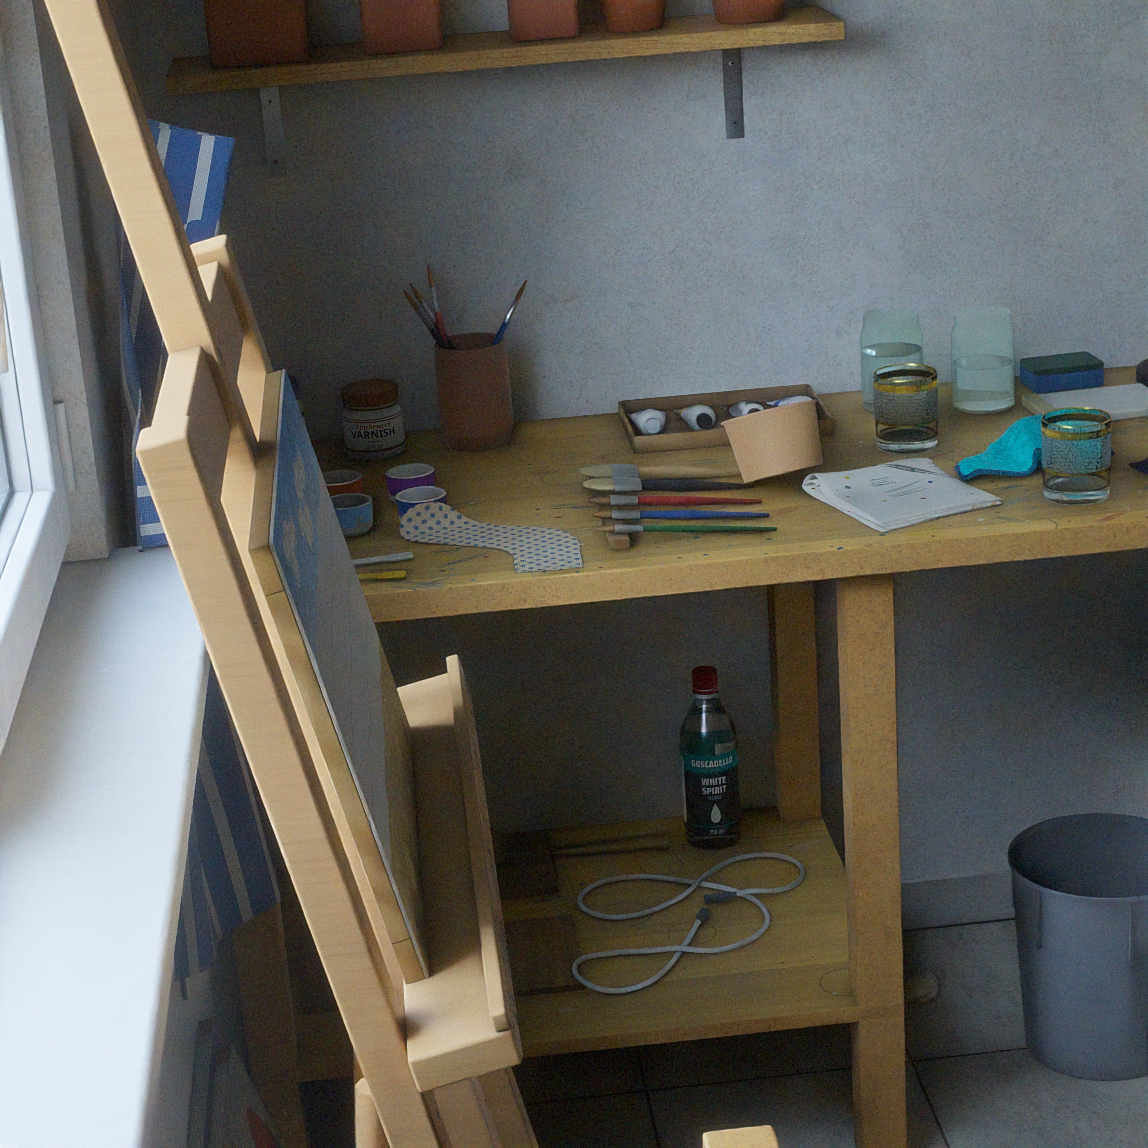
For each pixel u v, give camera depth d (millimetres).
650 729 3363
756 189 3128
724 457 2984
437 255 3119
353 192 3082
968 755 3420
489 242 3119
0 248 2020
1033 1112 3031
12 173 2009
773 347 3199
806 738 3312
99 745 1813
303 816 1406
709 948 3011
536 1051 2851
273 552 1425
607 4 2926
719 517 2753
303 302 3123
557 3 2900
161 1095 2225
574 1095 3143
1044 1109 3035
